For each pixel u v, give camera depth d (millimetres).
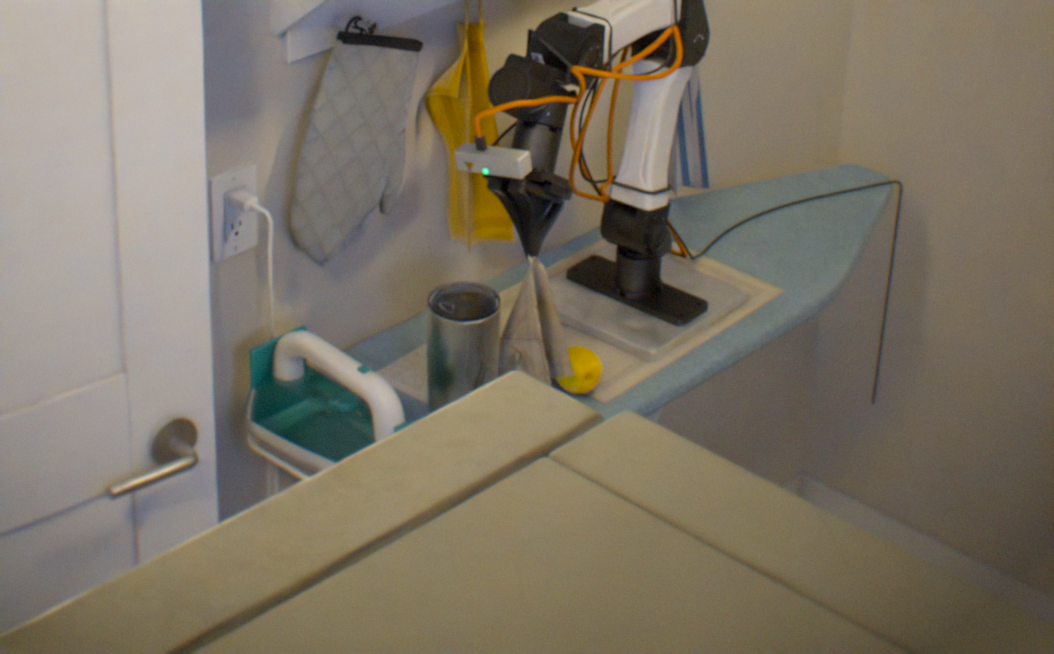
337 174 2682
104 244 2327
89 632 269
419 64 2824
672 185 3194
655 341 2833
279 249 2736
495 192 2572
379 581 279
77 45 2218
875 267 3695
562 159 3114
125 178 2307
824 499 3911
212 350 2702
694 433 3626
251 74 2606
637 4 2692
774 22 3413
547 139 2579
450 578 280
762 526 292
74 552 2444
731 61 3357
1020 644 269
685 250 3020
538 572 282
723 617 274
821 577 282
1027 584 3626
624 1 2689
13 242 2246
